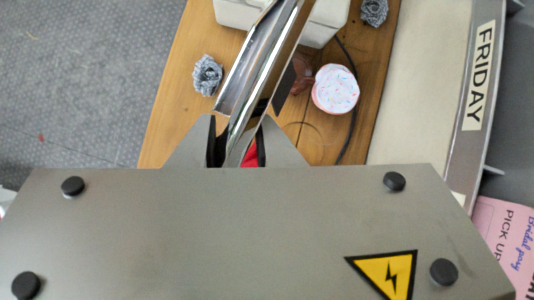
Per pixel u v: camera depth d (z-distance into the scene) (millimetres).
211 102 521
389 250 60
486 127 232
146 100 1375
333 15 401
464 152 253
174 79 514
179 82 515
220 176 76
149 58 1376
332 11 400
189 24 517
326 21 411
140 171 75
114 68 1357
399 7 568
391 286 53
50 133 1321
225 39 524
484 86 244
